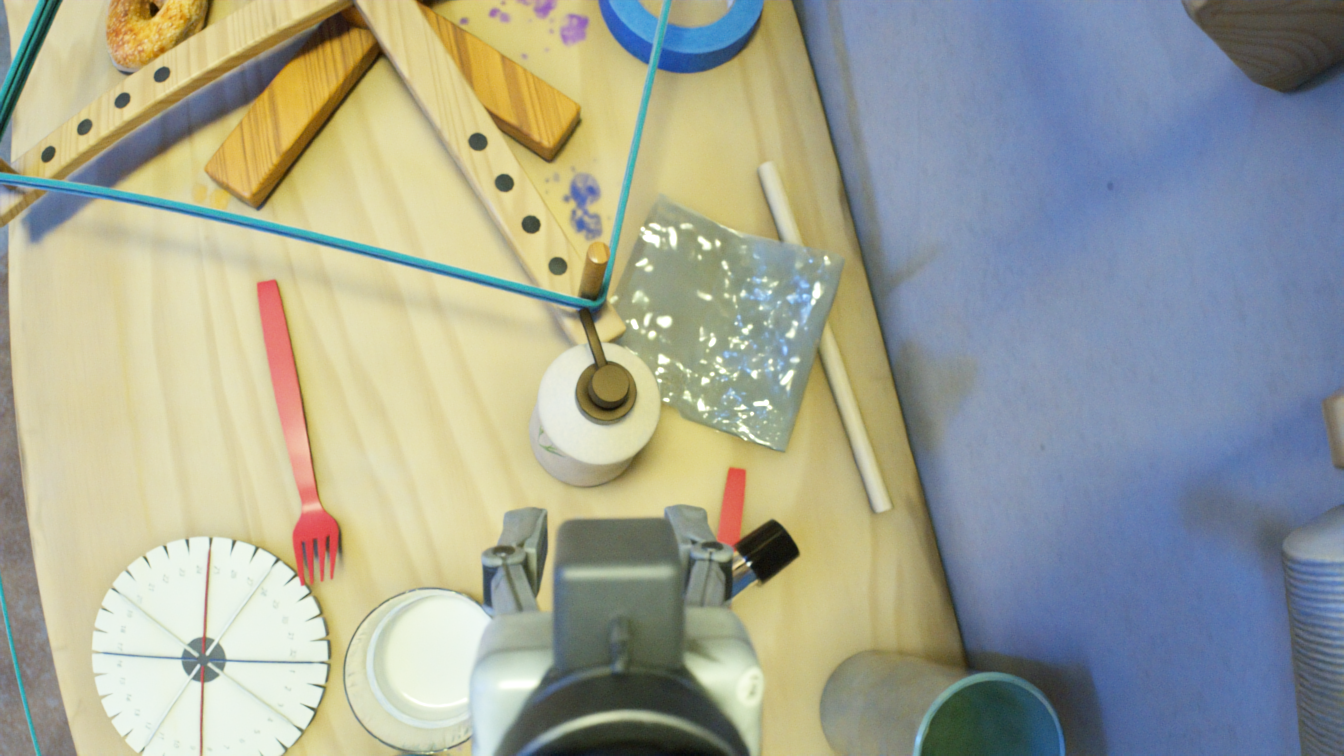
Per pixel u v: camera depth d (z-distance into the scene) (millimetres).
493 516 563
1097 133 374
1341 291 256
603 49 615
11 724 1159
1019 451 492
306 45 559
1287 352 292
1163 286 357
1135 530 409
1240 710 346
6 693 1165
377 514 553
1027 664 529
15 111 545
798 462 599
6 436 1213
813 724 578
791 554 553
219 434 545
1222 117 293
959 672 462
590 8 618
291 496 546
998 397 501
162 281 550
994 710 503
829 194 627
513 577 213
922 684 468
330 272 567
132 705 507
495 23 606
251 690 520
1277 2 188
